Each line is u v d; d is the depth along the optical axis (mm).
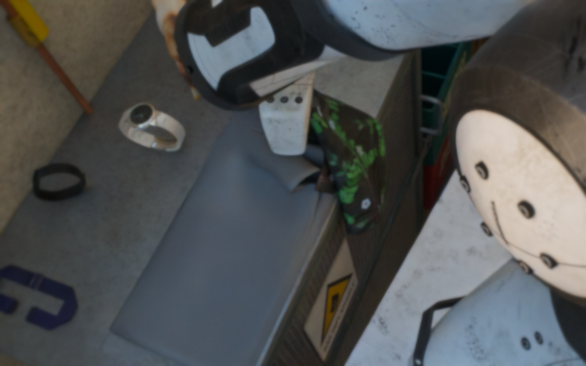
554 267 188
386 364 838
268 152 880
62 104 1006
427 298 870
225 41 457
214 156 928
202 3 517
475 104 192
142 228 924
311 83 690
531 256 196
